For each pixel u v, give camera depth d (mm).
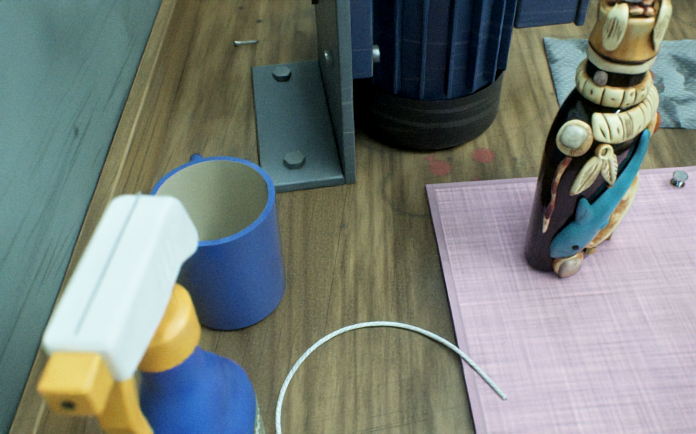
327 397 441
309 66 684
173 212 257
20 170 392
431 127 577
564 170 422
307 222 549
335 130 601
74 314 215
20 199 391
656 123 452
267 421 431
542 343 459
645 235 524
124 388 230
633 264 504
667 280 493
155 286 241
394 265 516
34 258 406
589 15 756
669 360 448
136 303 224
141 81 587
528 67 690
